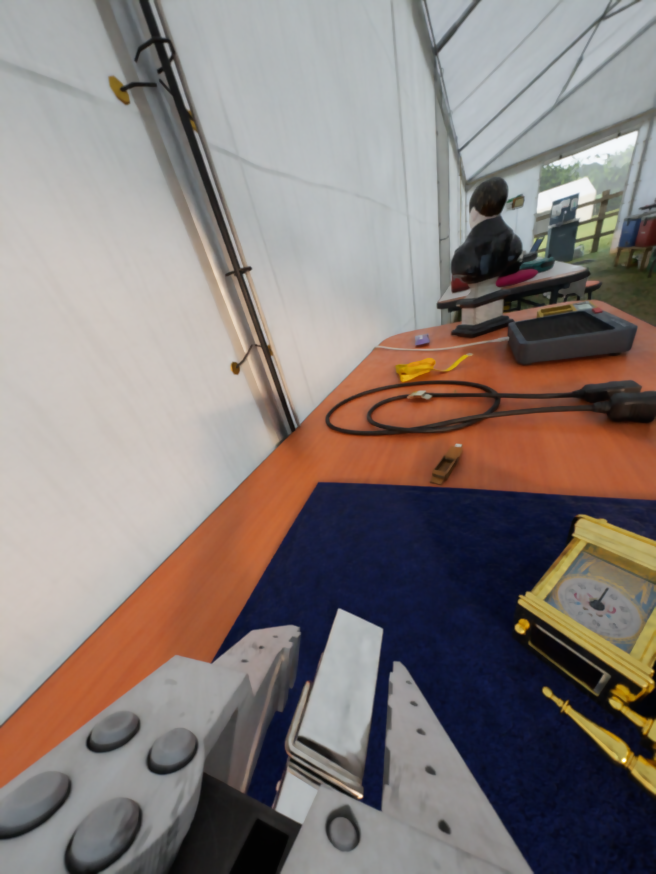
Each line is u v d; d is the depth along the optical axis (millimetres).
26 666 234
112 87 275
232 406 426
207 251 376
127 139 290
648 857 100
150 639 229
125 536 299
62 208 247
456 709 145
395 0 1131
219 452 407
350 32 753
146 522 318
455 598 191
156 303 321
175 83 298
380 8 963
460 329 775
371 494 304
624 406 295
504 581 193
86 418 266
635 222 4171
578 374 422
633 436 284
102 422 278
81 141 257
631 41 4602
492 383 472
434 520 252
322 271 656
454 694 150
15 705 229
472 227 658
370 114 907
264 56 460
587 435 303
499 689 147
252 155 449
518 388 433
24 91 224
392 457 362
